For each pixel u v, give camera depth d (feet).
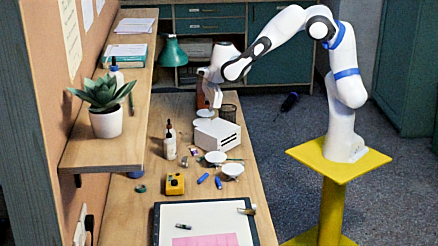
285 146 12.521
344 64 6.944
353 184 11.033
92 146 4.371
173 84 15.060
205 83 7.890
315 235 9.472
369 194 10.698
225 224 5.784
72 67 4.804
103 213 6.221
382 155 7.771
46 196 3.896
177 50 7.259
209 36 16.063
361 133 13.094
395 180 11.160
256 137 12.938
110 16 7.561
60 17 4.416
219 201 6.181
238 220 5.847
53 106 4.056
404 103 12.457
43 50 3.832
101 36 6.633
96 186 5.820
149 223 5.990
